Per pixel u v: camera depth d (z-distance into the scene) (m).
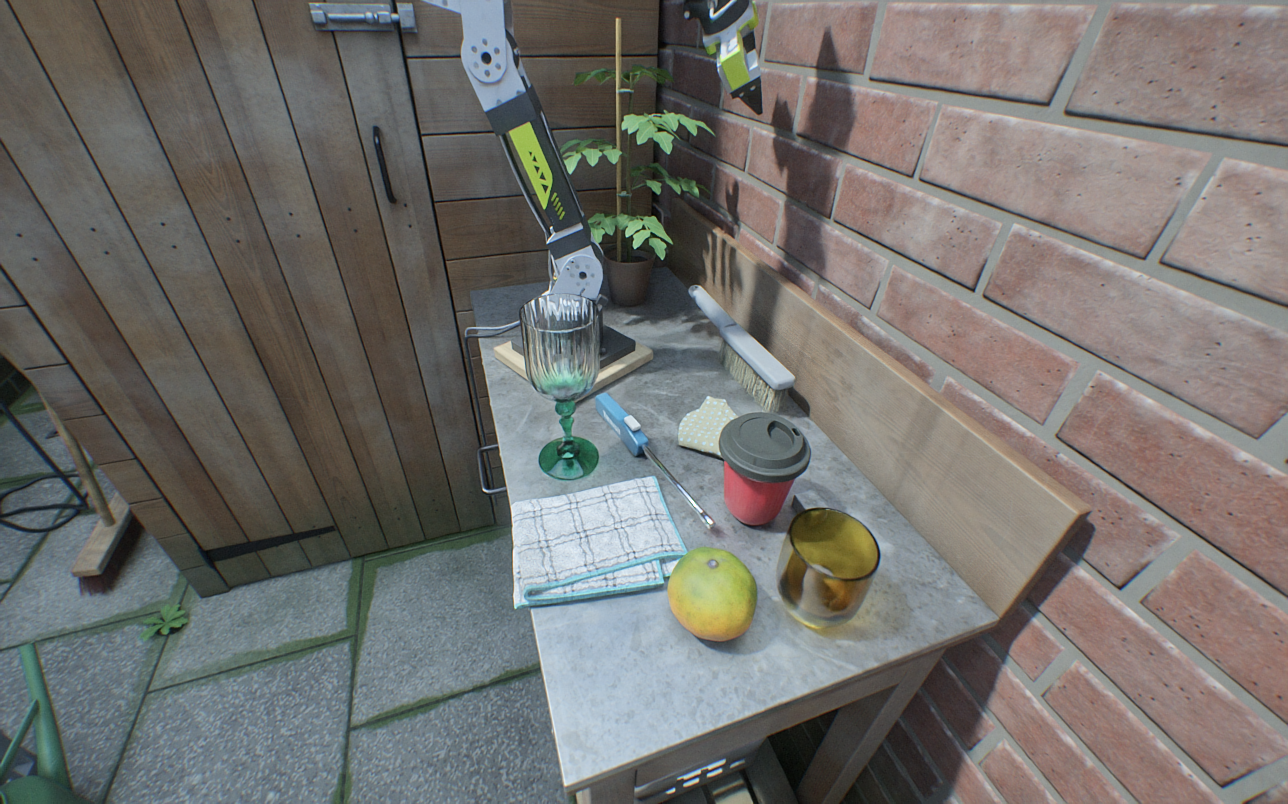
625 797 0.493
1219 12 0.312
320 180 0.959
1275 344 0.314
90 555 1.376
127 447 1.115
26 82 0.774
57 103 0.796
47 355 0.974
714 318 0.822
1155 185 0.354
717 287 0.927
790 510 0.591
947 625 0.484
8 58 0.755
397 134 0.958
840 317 0.678
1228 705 0.364
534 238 1.144
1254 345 0.323
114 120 0.827
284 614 1.370
